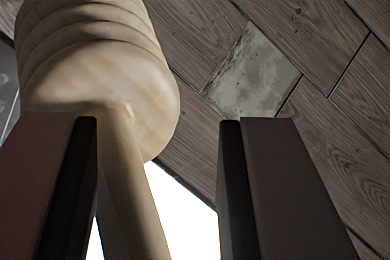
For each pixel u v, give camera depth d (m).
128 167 0.089
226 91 1.180
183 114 1.144
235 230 0.061
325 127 1.277
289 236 0.059
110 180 0.087
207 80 1.157
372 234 1.356
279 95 1.229
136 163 0.091
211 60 1.156
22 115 0.078
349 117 1.300
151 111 0.103
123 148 0.092
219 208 0.076
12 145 0.072
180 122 1.143
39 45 0.104
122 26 0.104
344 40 1.276
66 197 0.065
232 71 1.181
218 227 0.077
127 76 0.100
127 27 0.105
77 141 0.074
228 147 0.074
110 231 0.082
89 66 0.098
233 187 0.067
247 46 1.189
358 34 1.289
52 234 0.060
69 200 0.064
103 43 0.099
